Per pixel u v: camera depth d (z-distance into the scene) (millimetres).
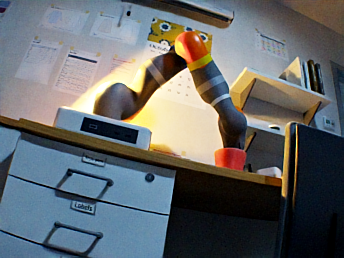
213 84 1262
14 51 1558
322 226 713
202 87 1282
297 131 800
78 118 857
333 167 786
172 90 1697
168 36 1861
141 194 760
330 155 797
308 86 1708
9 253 604
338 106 2004
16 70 1513
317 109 1730
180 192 1059
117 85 1287
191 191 1023
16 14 1668
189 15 1993
